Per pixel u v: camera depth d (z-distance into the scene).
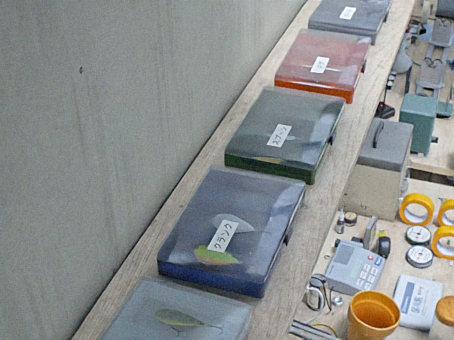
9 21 0.617
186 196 1.055
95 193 0.842
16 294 0.714
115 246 0.922
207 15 1.071
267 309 0.873
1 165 0.650
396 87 2.929
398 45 1.447
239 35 1.231
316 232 0.985
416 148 2.504
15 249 0.699
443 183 3.380
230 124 1.209
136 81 0.888
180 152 1.076
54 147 0.734
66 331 0.833
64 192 0.772
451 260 2.184
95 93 0.795
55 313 0.800
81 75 0.758
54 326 0.803
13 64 0.637
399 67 2.985
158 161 1.004
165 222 1.009
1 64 0.619
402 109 2.441
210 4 1.073
